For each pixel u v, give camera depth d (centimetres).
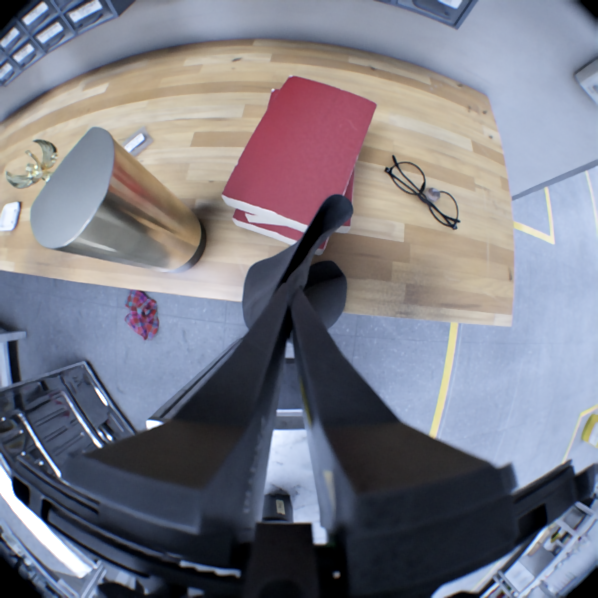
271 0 24.8
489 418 131.3
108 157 11.8
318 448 5.4
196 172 33.8
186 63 33.7
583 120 26.1
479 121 37.3
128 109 32.9
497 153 37.3
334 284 31.5
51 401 73.8
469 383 130.2
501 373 132.0
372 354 126.4
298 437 35.2
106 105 32.5
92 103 32.2
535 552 111.3
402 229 35.5
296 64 35.0
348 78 35.5
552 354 136.3
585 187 145.4
